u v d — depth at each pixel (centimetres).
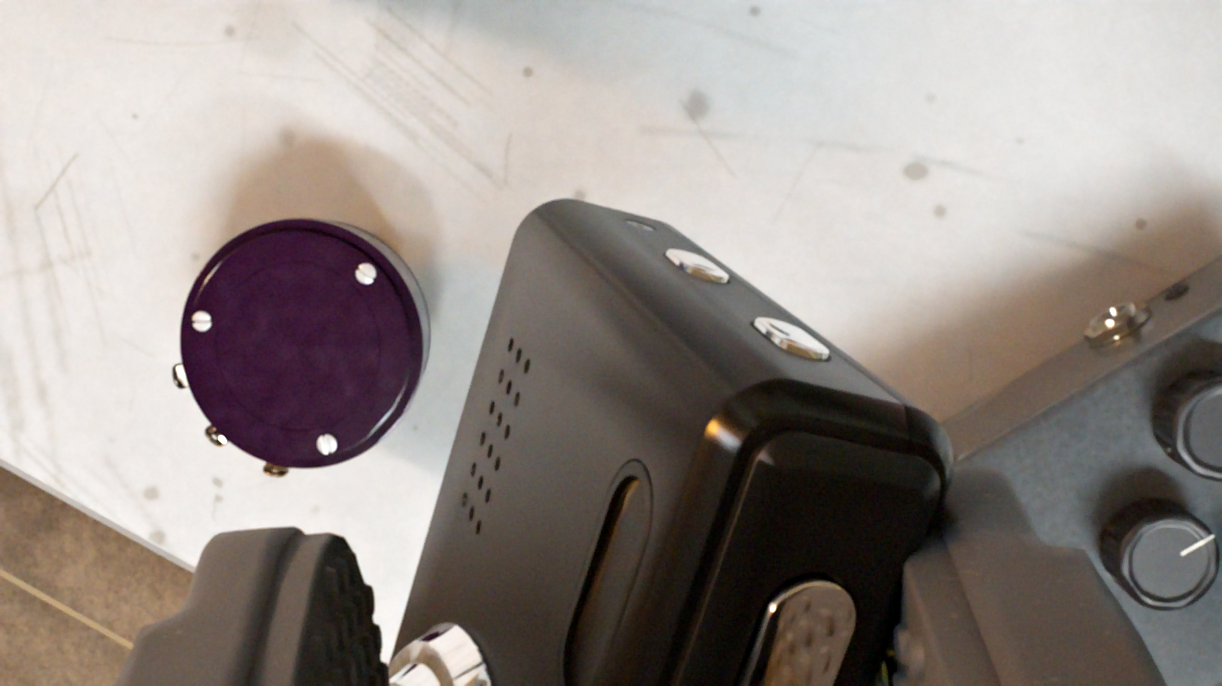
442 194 33.8
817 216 33.0
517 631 13.3
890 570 10.8
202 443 35.1
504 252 33.8
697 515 10.7
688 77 32.9
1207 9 31.6
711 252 33.3
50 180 34.6
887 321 33.2
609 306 12.9
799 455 10.4
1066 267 32.6
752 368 10.8
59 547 116.4
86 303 34.9
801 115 32.7
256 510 35.2
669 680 10.9
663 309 12.2
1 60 34.3
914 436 10.7
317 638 11.1
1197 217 32.2
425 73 33.4
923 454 10.8
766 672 10.7
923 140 32.6
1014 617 9.9
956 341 33.1
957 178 32.6
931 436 10.8
